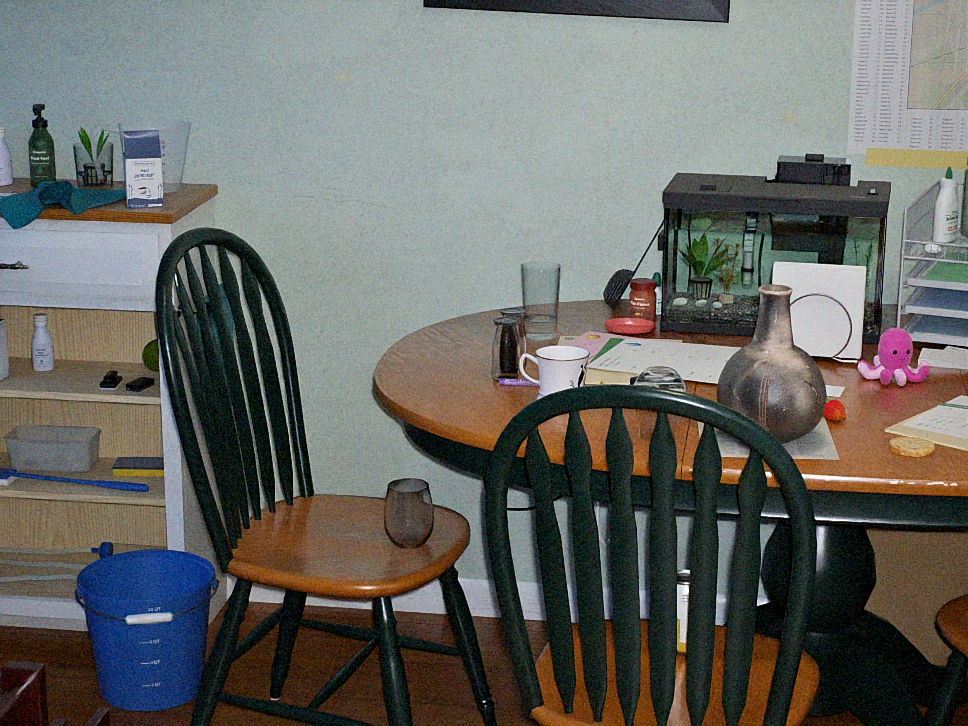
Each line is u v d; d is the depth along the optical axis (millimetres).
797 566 2602
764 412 2983
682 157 3956
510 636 2789
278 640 3812
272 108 4060
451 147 4024
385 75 4004
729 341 3647
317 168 4080
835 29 3840
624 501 2612
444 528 3543
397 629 4219
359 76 4013
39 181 4061
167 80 4078
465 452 3218
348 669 3578
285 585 3325
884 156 3891
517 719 3804
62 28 4083
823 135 3900
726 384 3024
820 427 3138
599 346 3593
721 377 3047
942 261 3528
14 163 4181
